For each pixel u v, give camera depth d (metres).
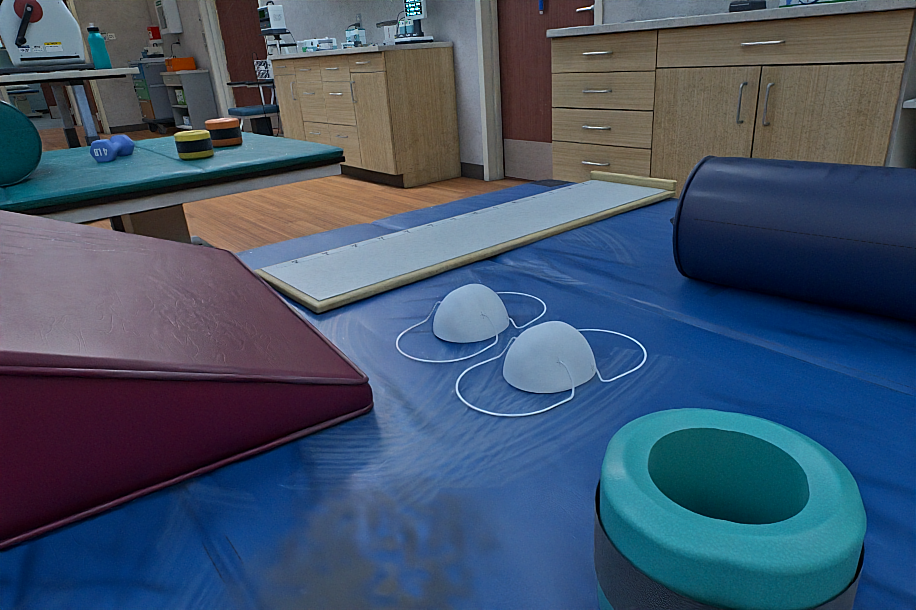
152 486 0.439
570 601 0.332
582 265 0.830
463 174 4.416
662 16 2.890
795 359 0.569
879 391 0.508
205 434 0.448
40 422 0.387
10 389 0.374
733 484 0.332
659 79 2.373
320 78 4.499
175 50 8.773
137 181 1.783
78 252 0.654
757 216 0.637
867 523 0.372
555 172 2.941
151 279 0.630
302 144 2.280
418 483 0.433
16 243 0.623
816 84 1.952
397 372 0.589
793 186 0.625
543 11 3.574
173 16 8.153
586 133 2.726
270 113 5.892
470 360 0.601
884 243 0.565
